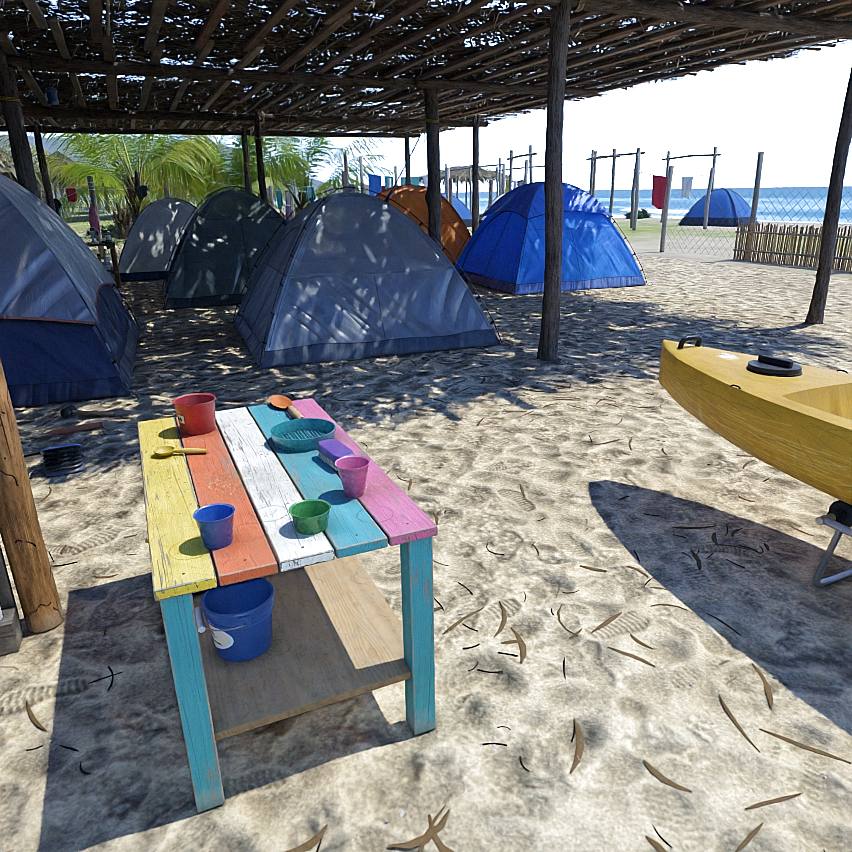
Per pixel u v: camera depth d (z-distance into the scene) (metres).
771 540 2.560
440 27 5.421
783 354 5.382
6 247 4.360
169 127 12.958
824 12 5.351
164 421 2.200
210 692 1.547
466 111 11.182
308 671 1.610
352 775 1.555
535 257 8.828
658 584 2.290
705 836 1.392
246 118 10.534
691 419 3.913
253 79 7.170
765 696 1.777
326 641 1.717
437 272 5.774
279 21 5.364
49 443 3.686
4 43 5.714
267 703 1.511
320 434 2.054
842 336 5.987
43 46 6.051
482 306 7.850
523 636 2.026
